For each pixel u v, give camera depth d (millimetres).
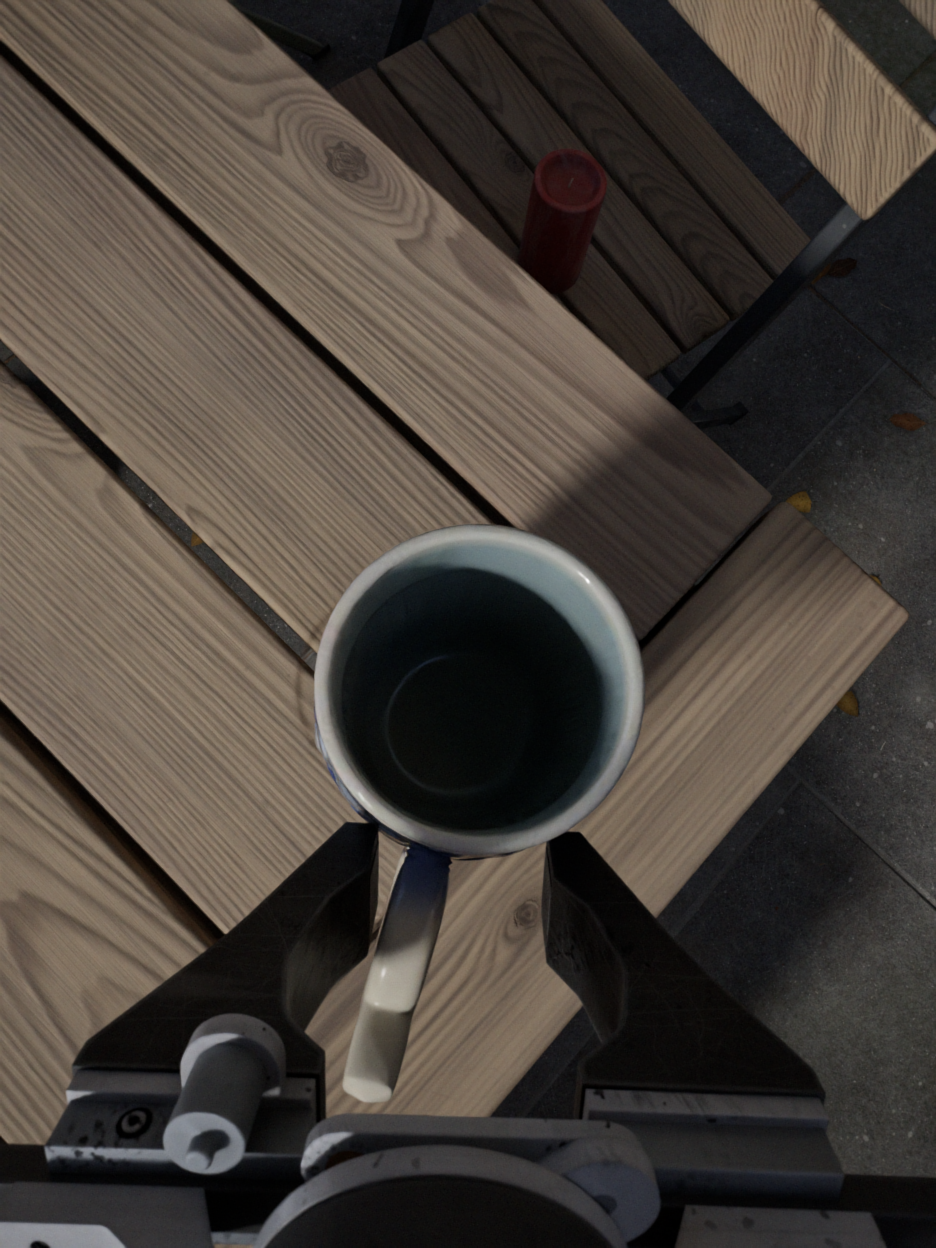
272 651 323
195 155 366
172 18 380
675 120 722
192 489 335
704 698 334
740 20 523
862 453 1191
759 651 340
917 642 1138
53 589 321
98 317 347
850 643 345
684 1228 120
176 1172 124
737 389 1195
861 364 1221
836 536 1161
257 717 318
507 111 709
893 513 1176
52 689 313
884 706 1115
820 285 1243
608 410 358
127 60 373
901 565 1160
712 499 353
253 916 171
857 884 1061
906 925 1056
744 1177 124
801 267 577
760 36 519
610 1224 109
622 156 710
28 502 327
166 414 340
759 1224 121
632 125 717
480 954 307
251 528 334
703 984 158
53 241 352
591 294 679
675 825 323
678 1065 139
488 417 352
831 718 1105
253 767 314
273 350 350
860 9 1359
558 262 633
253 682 320
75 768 308
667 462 355
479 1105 296
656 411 360
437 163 693
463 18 725
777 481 1172
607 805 322
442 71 712
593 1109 131
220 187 364
